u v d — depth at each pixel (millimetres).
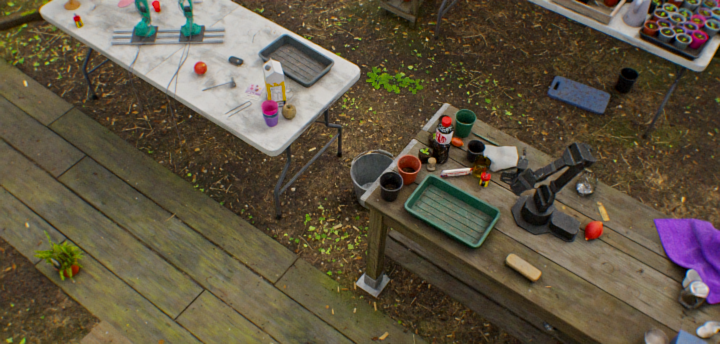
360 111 4348
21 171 3956
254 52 3586
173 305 3431
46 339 3294
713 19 3810
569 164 2549
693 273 2658
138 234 3701
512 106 4408
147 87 4435
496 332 3388
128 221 3753
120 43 3590
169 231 3718
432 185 2968
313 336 3347
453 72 4608
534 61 4704
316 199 3890
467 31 4891
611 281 2685
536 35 4885
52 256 3415
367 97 4433
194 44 3614
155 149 4096
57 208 3795
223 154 4084
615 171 4085
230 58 3525
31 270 3541
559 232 2804
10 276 3511
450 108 3277
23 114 4246
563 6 3917
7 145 4081
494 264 2720
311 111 3320
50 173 3960
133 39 3585
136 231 3713
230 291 3493
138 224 3742
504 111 4383
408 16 4804
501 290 2773
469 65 4658
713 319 2590
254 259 3618
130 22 3716
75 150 4070
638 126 4331
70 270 3375
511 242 2790
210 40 3609
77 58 4592
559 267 2720
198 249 3649
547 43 4830
